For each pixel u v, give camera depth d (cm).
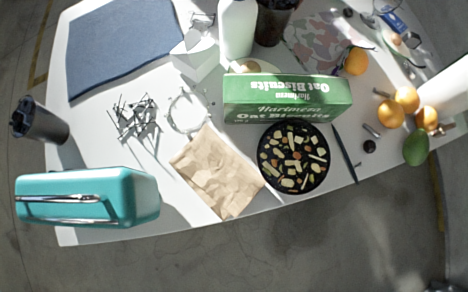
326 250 110.1
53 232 108.1
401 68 49.0
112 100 45.9
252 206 42.3
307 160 39.8
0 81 128.4
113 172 28.0
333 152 44.4
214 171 42.7
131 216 27.4
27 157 116.4
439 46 81.1
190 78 46.0
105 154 43.7
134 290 104.1
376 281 105.7
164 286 105.3
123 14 50.2
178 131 44.7
